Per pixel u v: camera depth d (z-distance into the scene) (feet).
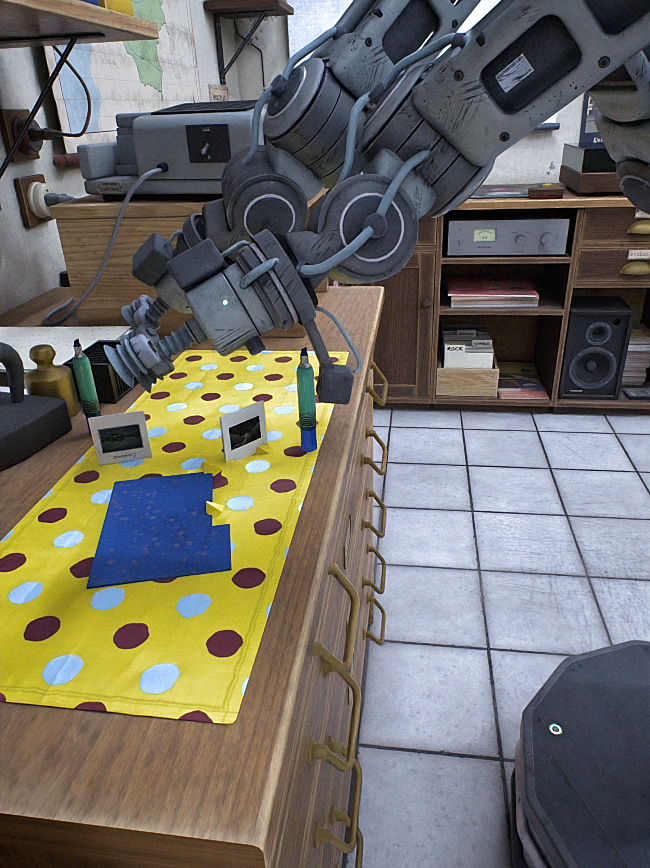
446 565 5.703
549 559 5.722
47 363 2.316
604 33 1.096
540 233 7.324
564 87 1.172
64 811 1.034
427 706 4.377
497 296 7.758
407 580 5.543
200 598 1.470
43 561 1.615
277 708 1.196
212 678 1.262
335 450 2.086
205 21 7.065
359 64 1.558
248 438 2.045
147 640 1.358
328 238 1.350
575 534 6.034
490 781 3.877
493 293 7.819
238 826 1.001
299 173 1.690
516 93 1.239
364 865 3.476
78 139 4.338
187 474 1.962
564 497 6.600
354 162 1.659
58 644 1.359
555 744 3.158
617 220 7.115
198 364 2.842
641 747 3.126
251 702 1.210
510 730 4.185
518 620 5.067
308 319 1.446
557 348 7.933
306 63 1.594
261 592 1.481
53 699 1.230
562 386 8.194
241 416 1.995
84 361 2.127
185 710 1.196
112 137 4.812
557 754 3.110
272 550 1.621
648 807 2.862
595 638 4.867
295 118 1.556
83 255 3.086
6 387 2.614
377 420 8.383
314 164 1.664
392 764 4.002
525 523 6.221
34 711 1.211
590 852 2.701
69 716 1.198
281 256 1.346
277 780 1.082
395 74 1.366
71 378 2.371
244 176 1.685
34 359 2.284
